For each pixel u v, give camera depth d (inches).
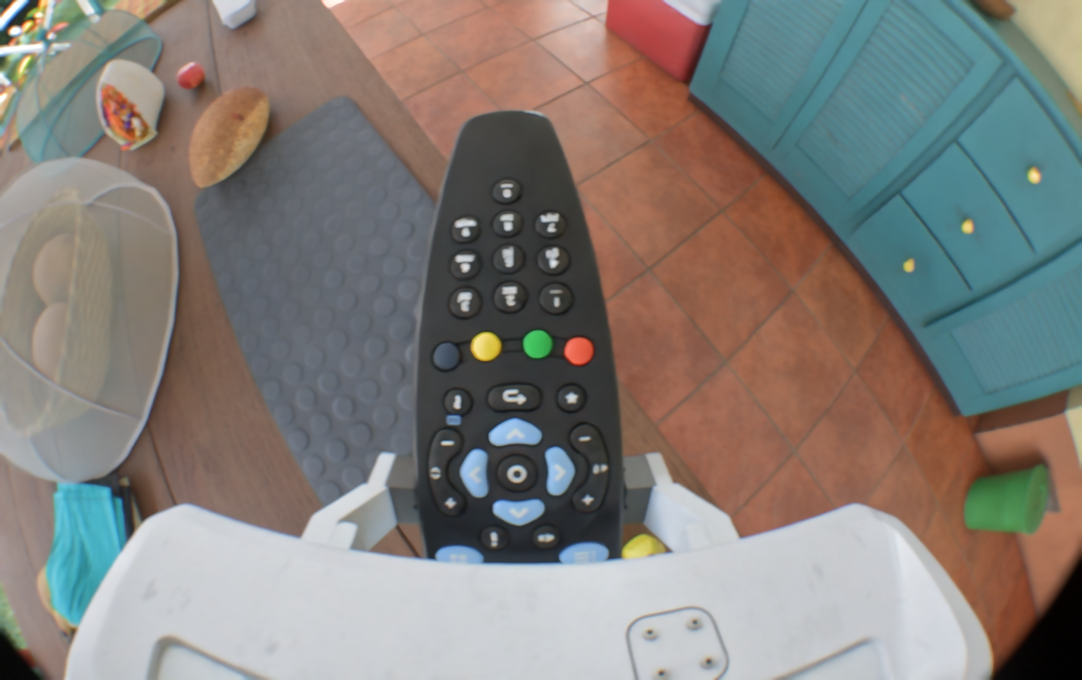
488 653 1.98
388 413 9.94
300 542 2.84
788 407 35.65
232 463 9.25
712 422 35.76
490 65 57.99
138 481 8.60
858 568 2.05
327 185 13.16
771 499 31.57
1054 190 13.78
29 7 146.06
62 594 4.59
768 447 34.04
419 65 58.72
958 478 27.72
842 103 32.55
